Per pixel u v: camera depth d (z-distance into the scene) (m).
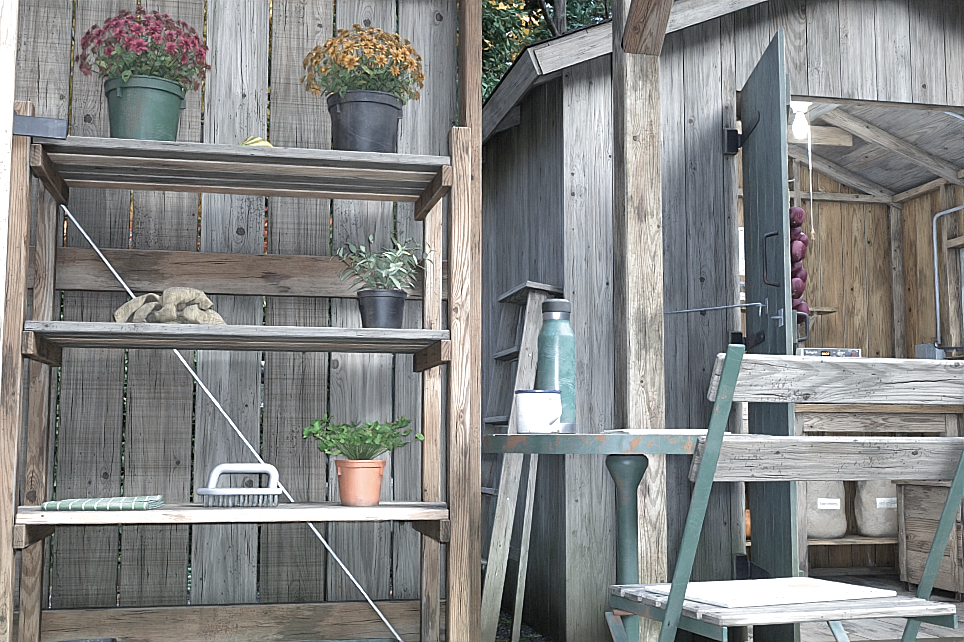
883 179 6.298
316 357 2.567
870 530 5.767
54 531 2.364
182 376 2.503
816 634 4.192
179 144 2.154
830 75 4.232
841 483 5.730
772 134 3.581
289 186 2.442
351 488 2.287
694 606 1.525
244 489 2.242
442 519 2.186
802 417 5.583
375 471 2.299
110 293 2.488
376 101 2.340
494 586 3.835
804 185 6.358
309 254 2.588
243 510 2.138
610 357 3.943
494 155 5.133
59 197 2.361
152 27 2.236
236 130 2.582
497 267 5.020
